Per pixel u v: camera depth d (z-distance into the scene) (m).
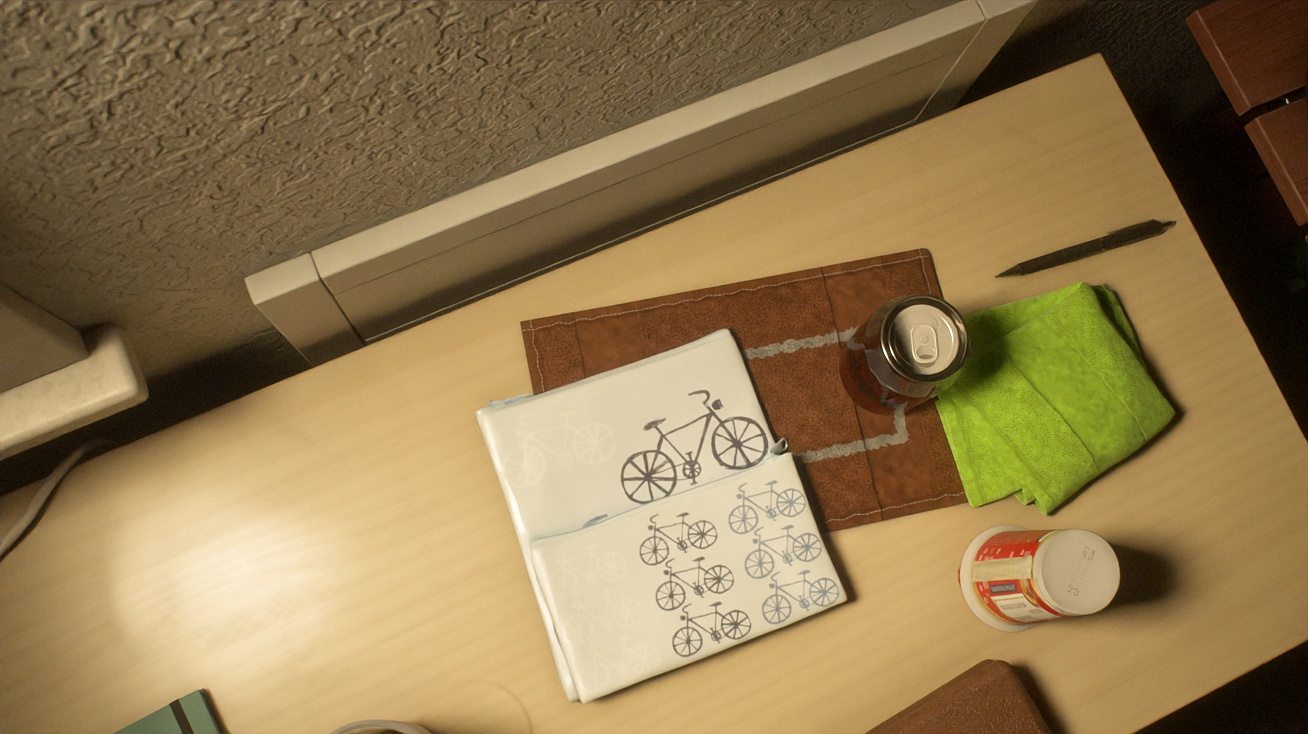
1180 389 0.850
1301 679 1.567
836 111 0.815
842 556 0.803
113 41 0.423
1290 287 1.141
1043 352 0.809
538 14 0.543
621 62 0.633
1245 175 1.403
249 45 0.465
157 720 0.731
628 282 0.830
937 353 0.732
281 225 0.641
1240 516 0.834
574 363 0.810
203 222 0.596
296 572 0.769
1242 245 1.384
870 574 0.802
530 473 0.781
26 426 0.641
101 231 0.557
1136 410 0.806
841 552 0.804
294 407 0.791
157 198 0.550
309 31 0.474
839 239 0.850
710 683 0.778
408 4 0.487
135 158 0.508
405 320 0.844
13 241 0.528
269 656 0.757
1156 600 0.816
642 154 0.727
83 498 0.767
